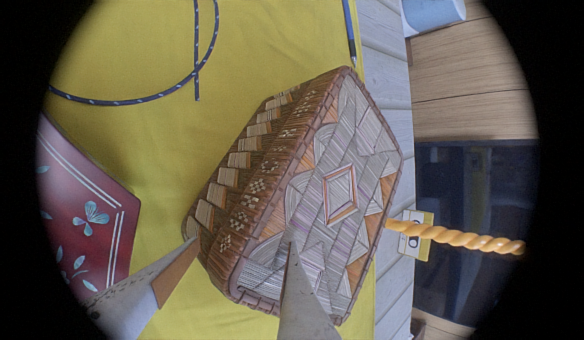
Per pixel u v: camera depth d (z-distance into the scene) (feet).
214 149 0.719
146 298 0.298
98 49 0.502
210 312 0.713
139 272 0.331
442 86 3.049
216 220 0.495
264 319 0.855
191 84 0.666
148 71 0.587
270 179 0.442
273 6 0.849
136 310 0.274
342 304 0.579
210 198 0.596
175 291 0.642
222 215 0.490
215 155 0.721
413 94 3.407
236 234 0.409
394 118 1.511
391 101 1.481
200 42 0.677
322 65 1.034
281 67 0.883
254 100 0.808
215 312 0.725
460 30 2.689
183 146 0.658
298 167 0.465
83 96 0.489
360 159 0.609
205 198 0.622
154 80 0.599
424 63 3.182
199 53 0.677
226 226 0.446
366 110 0.626
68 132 0.471
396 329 1.725
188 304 0.667
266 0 0.827
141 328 0.278
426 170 2.558
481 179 2.107
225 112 0.739
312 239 0.496
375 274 1.411
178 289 0.648
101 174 0.360
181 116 0.651
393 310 1.643
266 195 0.421
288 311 0.261
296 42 0.930
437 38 2.958
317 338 0.218
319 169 0.505
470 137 2.873
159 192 0.617
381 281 1.472
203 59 0.665
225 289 0.367
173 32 0.623
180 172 0.654
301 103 0.560
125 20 0.536
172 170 0.639
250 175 0.513
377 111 0.661
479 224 2.186
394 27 1.531
